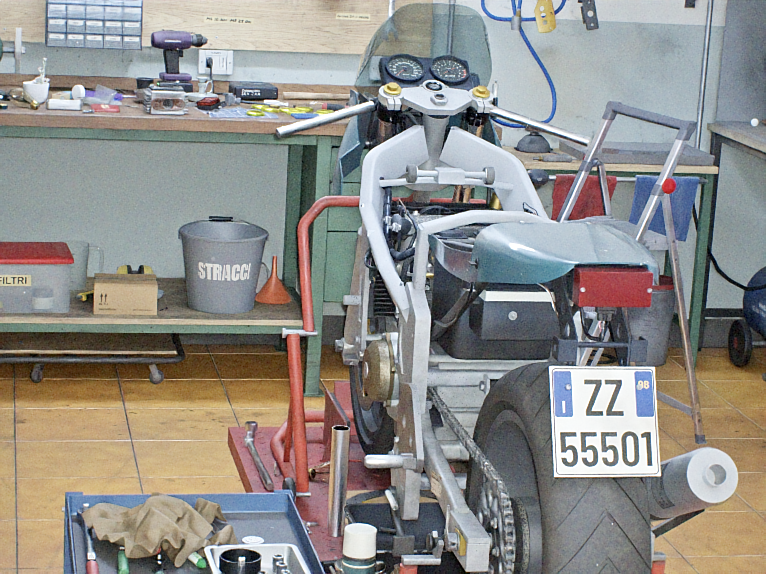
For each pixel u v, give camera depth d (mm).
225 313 6057
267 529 3394
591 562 2983
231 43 6419
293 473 4568
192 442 5529
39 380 6036
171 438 5556
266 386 6169
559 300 3103
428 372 3658
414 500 3696
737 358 6766
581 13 6429
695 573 4707
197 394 6030
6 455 5311
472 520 3279
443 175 4049
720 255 6974
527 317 3484
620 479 3026
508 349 3624
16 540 4670
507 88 6673
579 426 2998
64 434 5534
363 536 3675
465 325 3596
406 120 4424
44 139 6396
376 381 3966
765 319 6599
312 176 6293
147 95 5826
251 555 3171
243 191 6570
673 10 6728
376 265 3878
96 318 5907
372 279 4049
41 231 6464
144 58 6401
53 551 4602
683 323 5686
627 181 6402
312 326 4346
